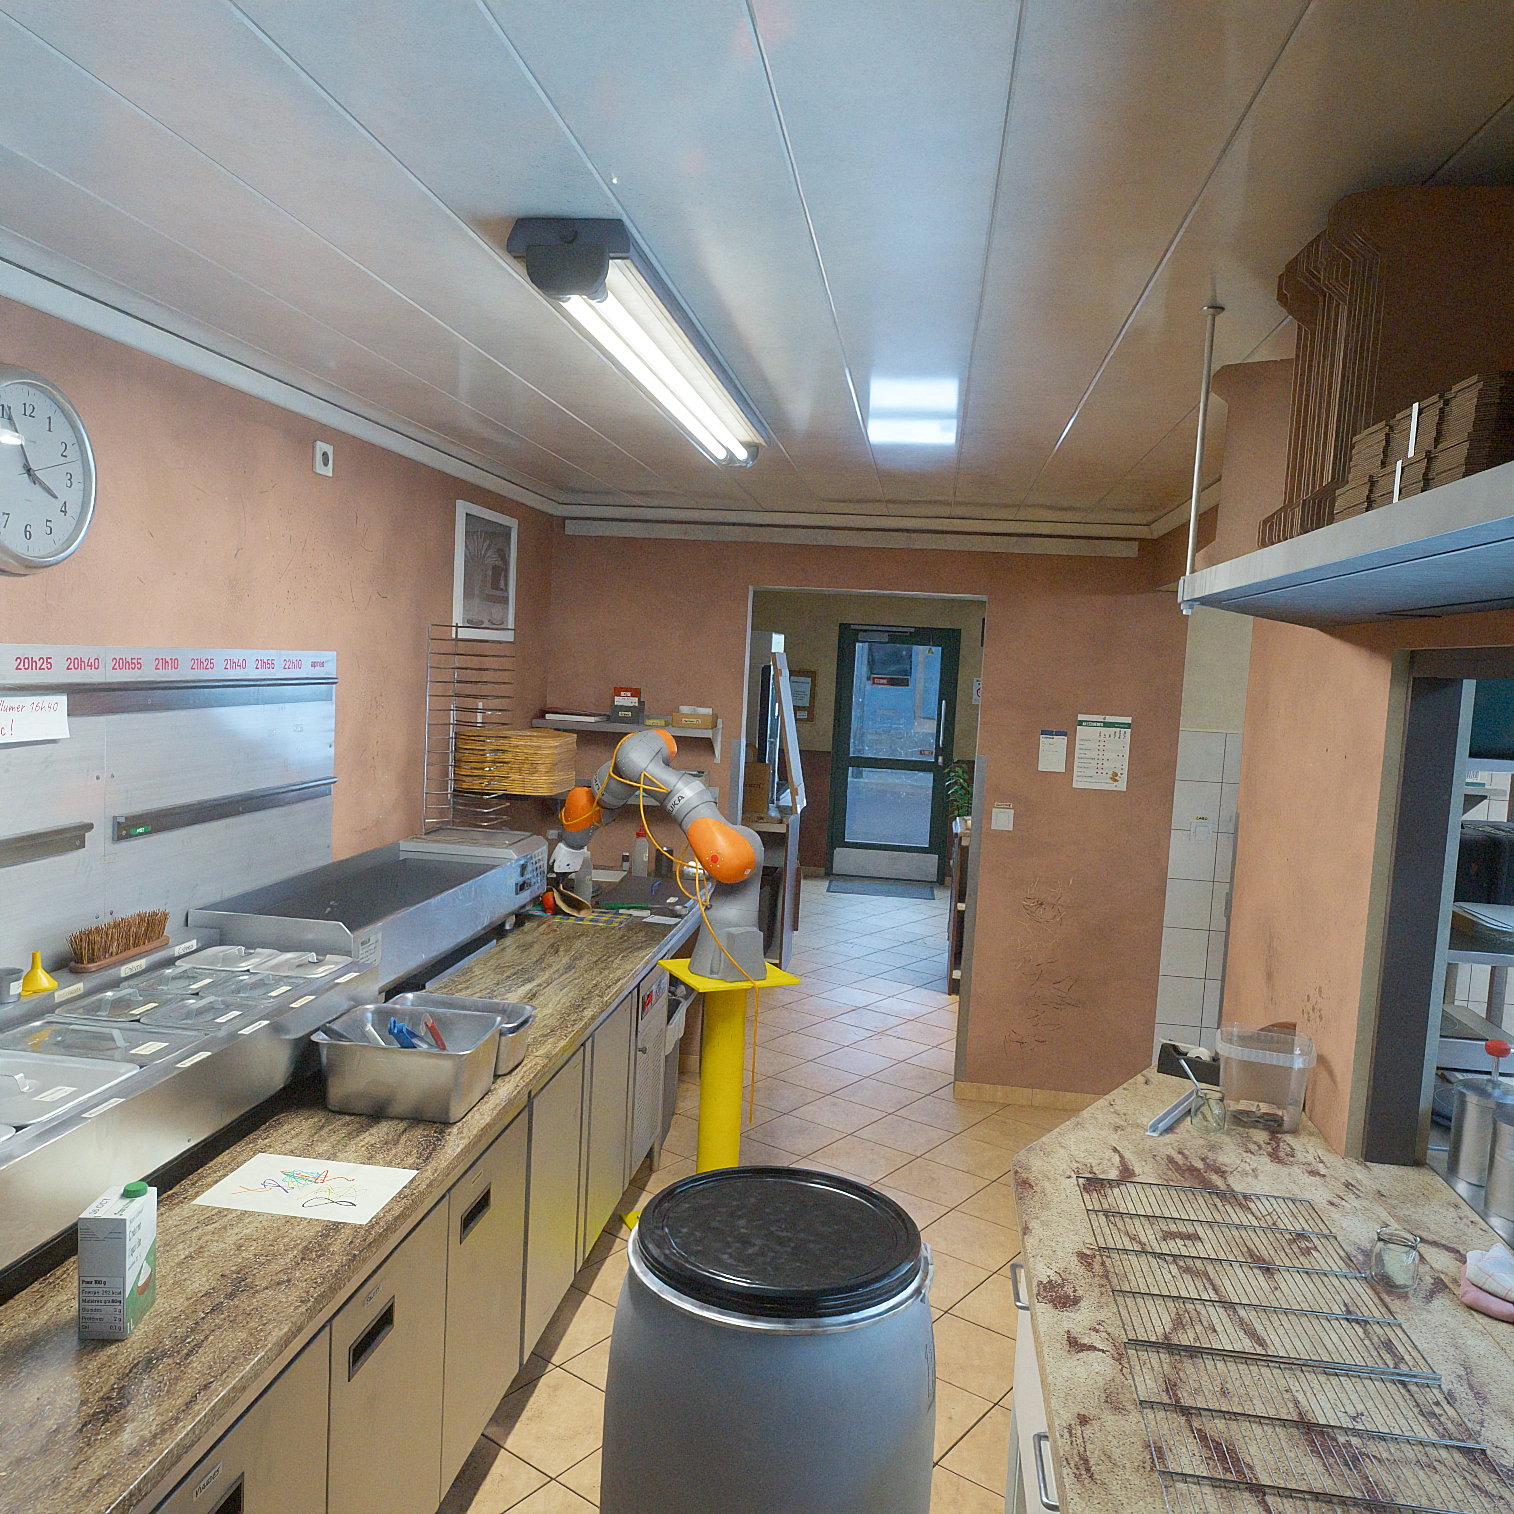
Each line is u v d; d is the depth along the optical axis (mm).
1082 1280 1857
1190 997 5044
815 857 10396
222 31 1248
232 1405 1529
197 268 2078
